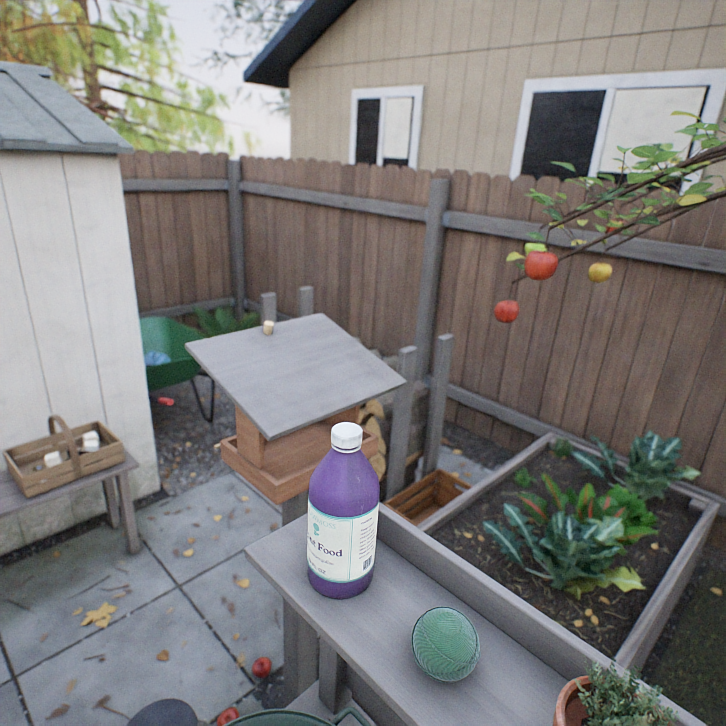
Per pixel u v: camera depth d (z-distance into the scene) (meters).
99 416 2.417
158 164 4.307
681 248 2.304
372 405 2.445
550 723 0.504
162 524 2.546
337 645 0.576
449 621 0.535
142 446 2.630
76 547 2.372
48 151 1.945
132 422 2.547
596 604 1.733
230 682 1.818
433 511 2.739
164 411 3.601
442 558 0.642
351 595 0.627
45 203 1.992
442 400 2.545
